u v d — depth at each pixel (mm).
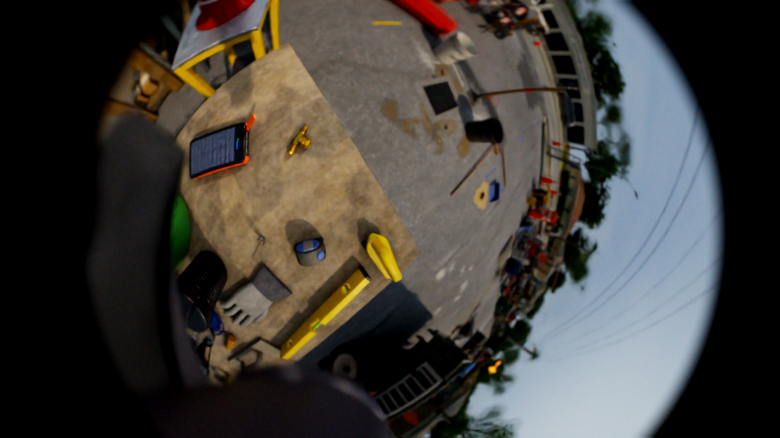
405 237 490
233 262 232
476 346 5435
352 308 470
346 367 1312
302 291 358
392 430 2816
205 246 175
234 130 145
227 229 210
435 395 7017
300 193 290
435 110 1256
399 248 491
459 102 1337
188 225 129
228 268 225
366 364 1279
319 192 313
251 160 206
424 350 1377
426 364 1197
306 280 357
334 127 278
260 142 204
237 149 164
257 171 221
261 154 214
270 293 289
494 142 1351
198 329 80
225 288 223
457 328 3666
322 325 426
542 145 3675
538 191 3655
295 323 369
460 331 4005
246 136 173
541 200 3634
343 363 1394
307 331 352
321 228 342
